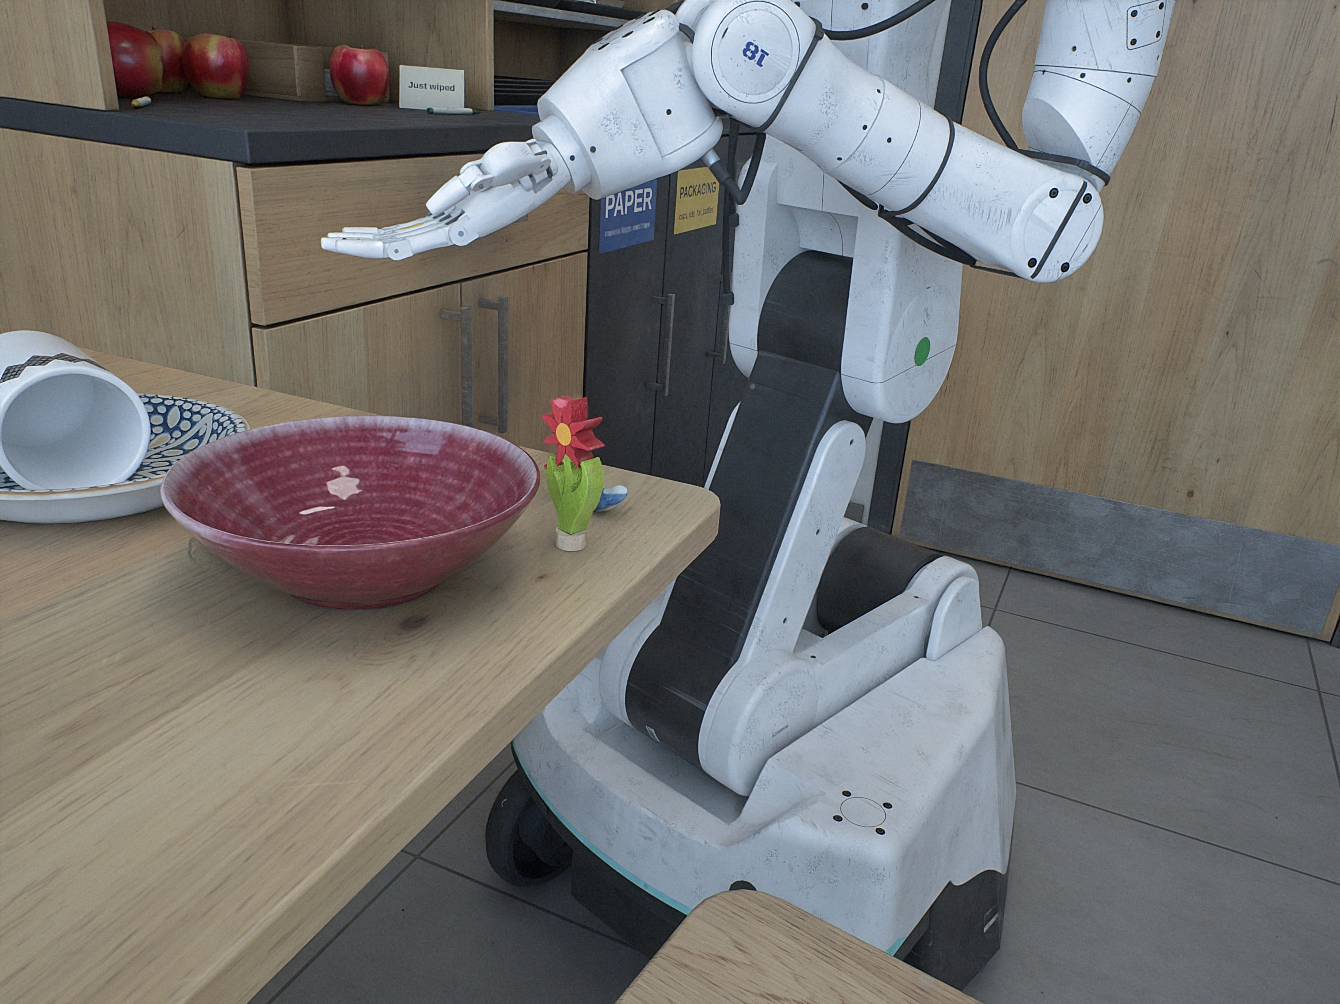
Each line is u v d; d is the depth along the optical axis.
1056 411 2.259
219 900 0.372
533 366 1.536
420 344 1.279
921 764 1.076
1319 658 2.135
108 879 0.379
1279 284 2.012
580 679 1.225
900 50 0.946
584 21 1.964
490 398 1.449
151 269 1.081
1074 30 0.811
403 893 1.372
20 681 0.487
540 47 2.350
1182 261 2.066
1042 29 0.844
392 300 1.213
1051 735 1.810
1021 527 2.374
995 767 1.210
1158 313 2.114
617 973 1.275
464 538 0.521
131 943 0.353
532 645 0.545
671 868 1.060
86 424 0.734
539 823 1.331
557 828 1.203
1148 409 2.181
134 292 1.103
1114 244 2.106
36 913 0.363
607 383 1.772
